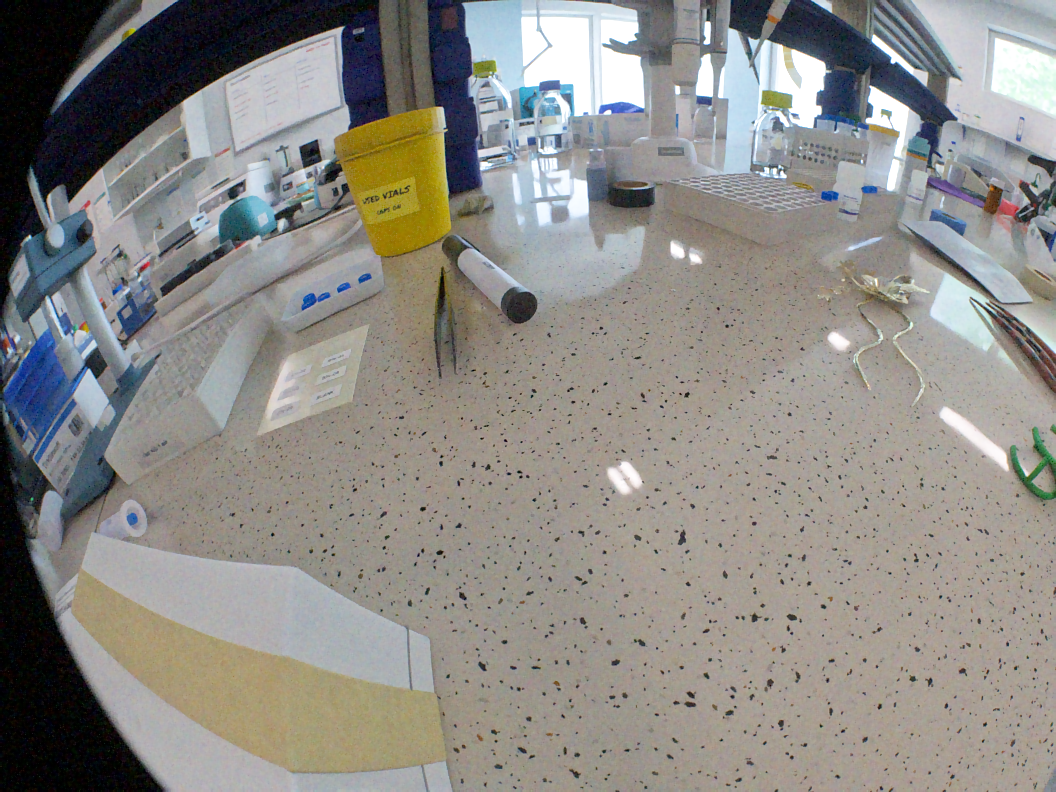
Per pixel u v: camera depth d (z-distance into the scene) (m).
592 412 0.130
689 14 0.284
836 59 0.698
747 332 0.169
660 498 0.102
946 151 2.327
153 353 0.166
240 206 0.406
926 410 0.125
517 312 0.170
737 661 0.065
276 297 0.229
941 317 0.187
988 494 0.089
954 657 0.051
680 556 0.088
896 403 0.129
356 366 0.148
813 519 0.094
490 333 0.169
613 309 0.184
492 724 0.050
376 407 0.128
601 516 0.098
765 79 3.745
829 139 0.497
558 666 0.064
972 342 0.165
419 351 0.158
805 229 0.281
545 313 0.182
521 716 0.053
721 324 0.174
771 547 0.088
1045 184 1.600
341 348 0.160
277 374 0.143
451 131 0.378
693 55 0.317
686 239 0.265
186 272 0.289
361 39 0.246
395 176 0.223
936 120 1.233
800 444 0.116
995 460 0.100
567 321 0.176
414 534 0.088
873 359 0.152
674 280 0.210
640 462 0.113
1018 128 1.500
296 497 0.089
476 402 0.133
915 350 0.158
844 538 0.088
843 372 0.145
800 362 0.151
